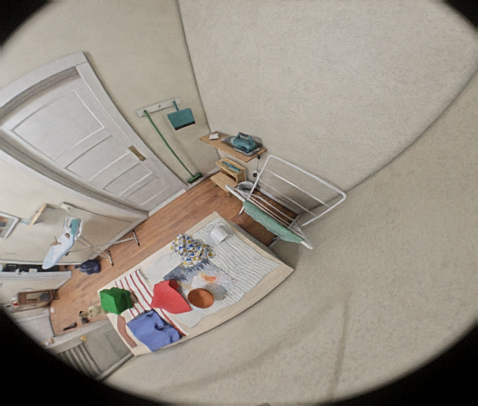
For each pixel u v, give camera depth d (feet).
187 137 3.496
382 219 0.550
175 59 1.187
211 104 2.648
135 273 0.772
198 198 4.920
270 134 2.252
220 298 0.712
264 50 0.733
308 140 1.722
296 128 1.704
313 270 0.760
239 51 0.879
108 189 2.235
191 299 0.602
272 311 0.413
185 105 2.553
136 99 1.443
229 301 0.680
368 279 0.232
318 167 1.987
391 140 0.684
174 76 1.599
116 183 2.432
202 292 0.750
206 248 1.282
